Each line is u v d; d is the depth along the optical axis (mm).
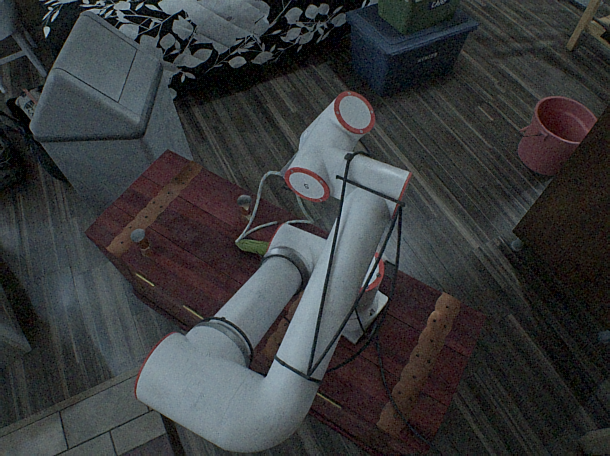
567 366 1475
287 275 838
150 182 1305
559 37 2528
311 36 2173
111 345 1553
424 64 2154
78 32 1202
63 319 1609
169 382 569
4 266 1736
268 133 2109
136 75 1319
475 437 1363
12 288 1681
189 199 1267
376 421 933
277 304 782
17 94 2330
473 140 2065
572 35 2393
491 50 2450
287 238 932
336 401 976
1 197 1934
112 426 1390
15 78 2410
